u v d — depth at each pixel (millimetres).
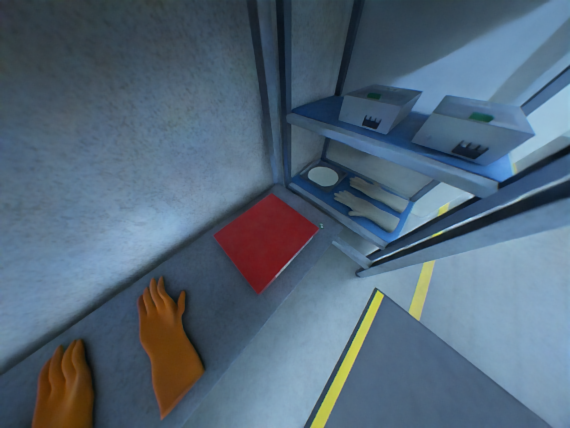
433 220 341
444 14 348
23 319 294
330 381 446
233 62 312
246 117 415
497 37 320
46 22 156
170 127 299
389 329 526
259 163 573
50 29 160
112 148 254
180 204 421
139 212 349
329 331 530
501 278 637
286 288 364
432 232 347
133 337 300
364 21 449
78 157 230
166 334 294
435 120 274
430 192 631
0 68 153
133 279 445
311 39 415
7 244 225
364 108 345
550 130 344
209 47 270
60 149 213
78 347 279
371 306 574
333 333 526
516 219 176
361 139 334
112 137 246
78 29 172
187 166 373
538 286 612
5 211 206
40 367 269
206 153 391
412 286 623
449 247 262
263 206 493
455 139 270
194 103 305
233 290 361
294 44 388
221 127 379
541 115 340
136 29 202
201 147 371
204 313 329
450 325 533
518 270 658
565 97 308
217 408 414
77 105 202
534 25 286
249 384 446
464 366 459
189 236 520
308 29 390
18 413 233
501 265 674
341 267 681
